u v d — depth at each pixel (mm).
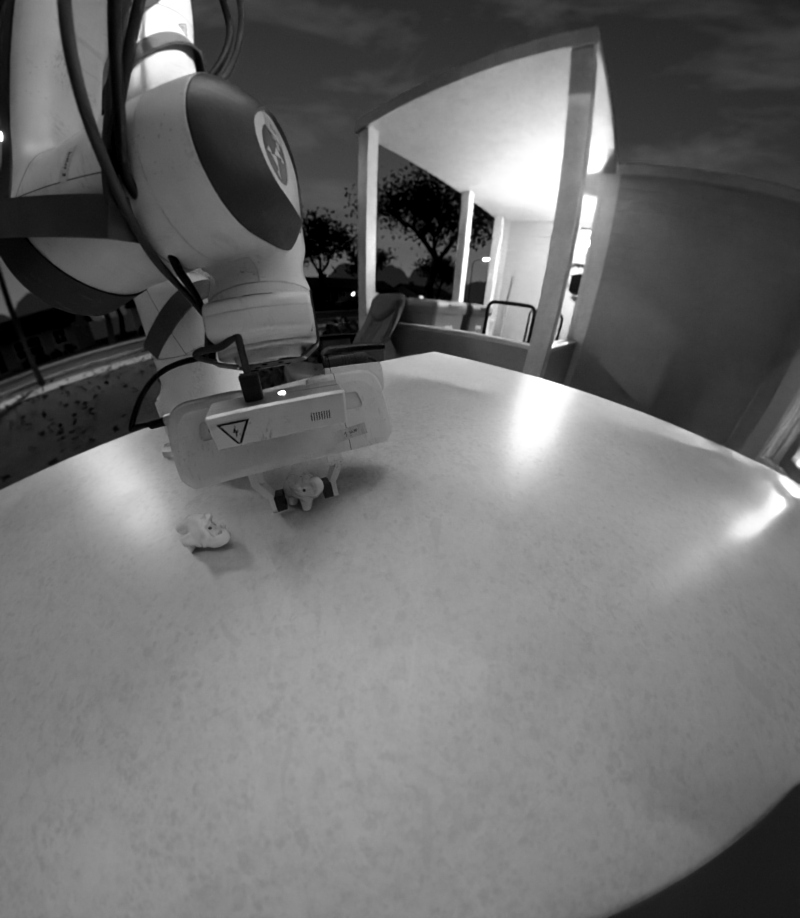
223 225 87
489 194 2402
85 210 51
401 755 95
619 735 89
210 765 77
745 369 1290
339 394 160
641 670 117
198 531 185
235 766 80
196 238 88
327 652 140
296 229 131
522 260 3408
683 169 971
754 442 668
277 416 149
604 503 265
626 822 52
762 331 1087
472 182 2159
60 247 59
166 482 263
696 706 88
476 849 56
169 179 60
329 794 77
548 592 177
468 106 1019
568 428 437
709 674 101
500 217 3058
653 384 1937
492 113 1051
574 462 338
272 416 147
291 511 242
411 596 177
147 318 215
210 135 55
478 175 1983
